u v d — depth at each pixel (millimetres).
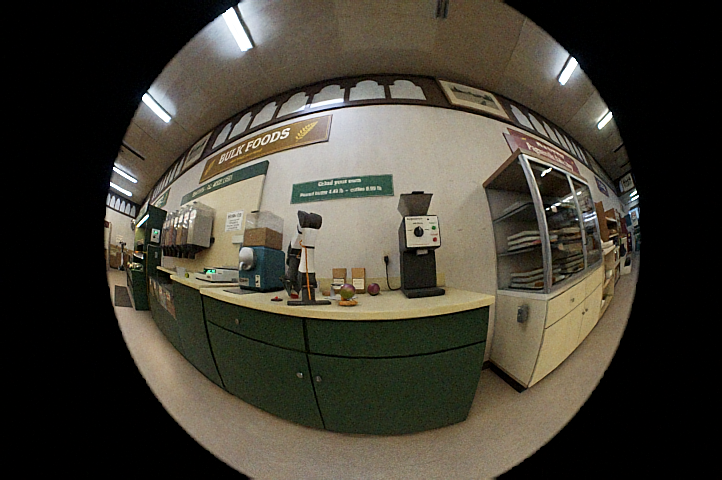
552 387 312
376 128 1521
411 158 1433
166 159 1697
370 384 552
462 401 491
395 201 1364
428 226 905
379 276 1267
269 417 514
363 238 1325
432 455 283
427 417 486
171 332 599
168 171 1988
